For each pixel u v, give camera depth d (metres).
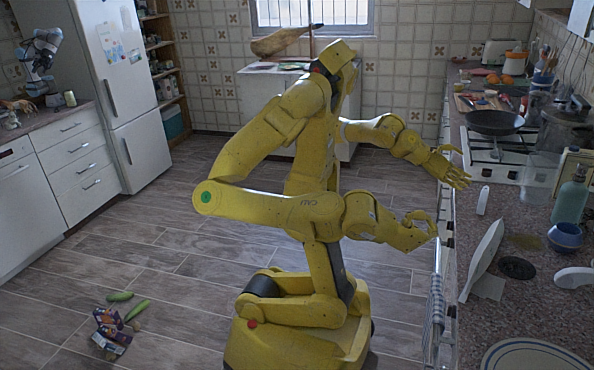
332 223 0.825
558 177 1.304
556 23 2.342
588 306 0.927
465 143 1.773
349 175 3.451
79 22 2.590
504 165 1.565
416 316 2.037
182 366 1.850
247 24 3.699
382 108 3.687
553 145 1.462
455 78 2.772
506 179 1.466
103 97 2.853
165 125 4.109
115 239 2.799
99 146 2.946
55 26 2.669
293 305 1.494
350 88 1.285
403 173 3.426
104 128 3.002
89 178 2.887
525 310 0.929
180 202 3.208
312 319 1.491
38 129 2.453
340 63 1.002
